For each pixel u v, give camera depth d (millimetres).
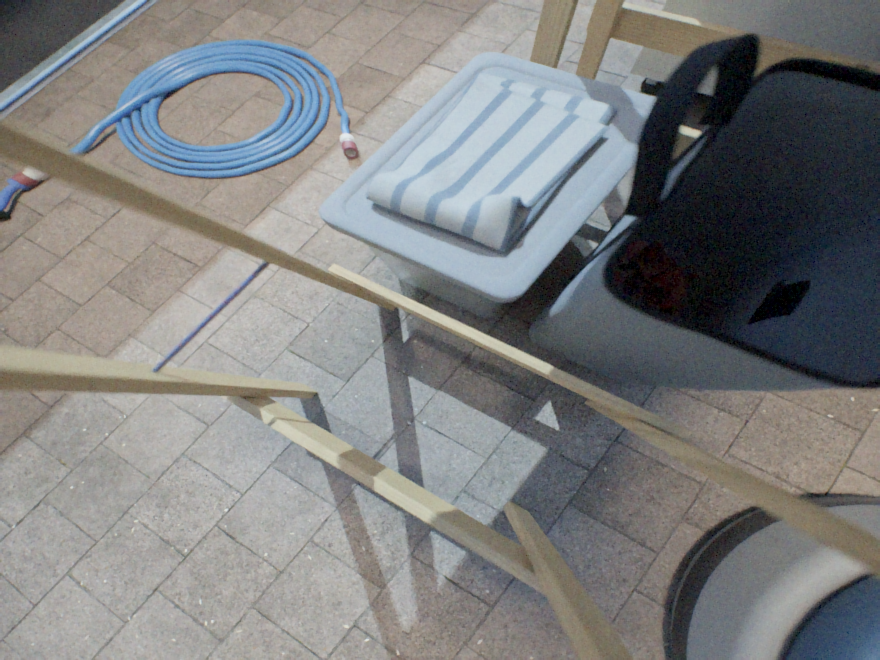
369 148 674
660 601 437
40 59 769
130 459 545
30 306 641
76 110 774
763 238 446
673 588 440
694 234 502
